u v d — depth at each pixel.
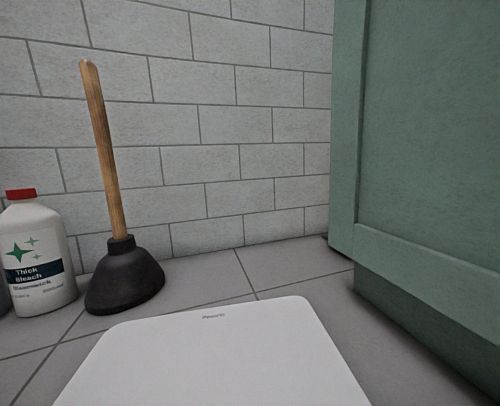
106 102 0.436
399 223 0.223
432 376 0.231
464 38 0.162
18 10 0.380
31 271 0.340
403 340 0.272
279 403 0.188
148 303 0.363
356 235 0.276
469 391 0.218
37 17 0.388
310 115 0.582
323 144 0.610
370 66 0.239
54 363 0.268
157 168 0.486
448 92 0.173
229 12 0.478
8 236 0.324
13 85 0.393
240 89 0.513
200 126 0.500
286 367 0.218
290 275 0.430
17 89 0.395
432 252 0.189
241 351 0.238
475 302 0.165
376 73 0.232
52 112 0.414
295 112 0.567
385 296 0.311
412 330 0.277
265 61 0.520
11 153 0.407
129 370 0.225
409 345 0.265
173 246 0.528
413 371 0.235
